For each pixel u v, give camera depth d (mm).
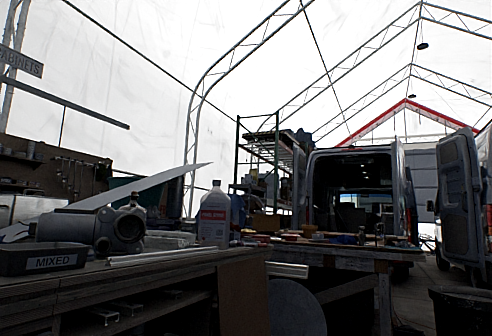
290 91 9686
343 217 8328
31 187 3356
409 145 14794
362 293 2060
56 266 647
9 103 3390
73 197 3958
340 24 8085
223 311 1135
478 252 4084
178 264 944
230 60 7195
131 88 5509
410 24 8917
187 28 5888
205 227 1285
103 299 701
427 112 15092
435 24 9485
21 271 587
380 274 2013
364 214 8122
